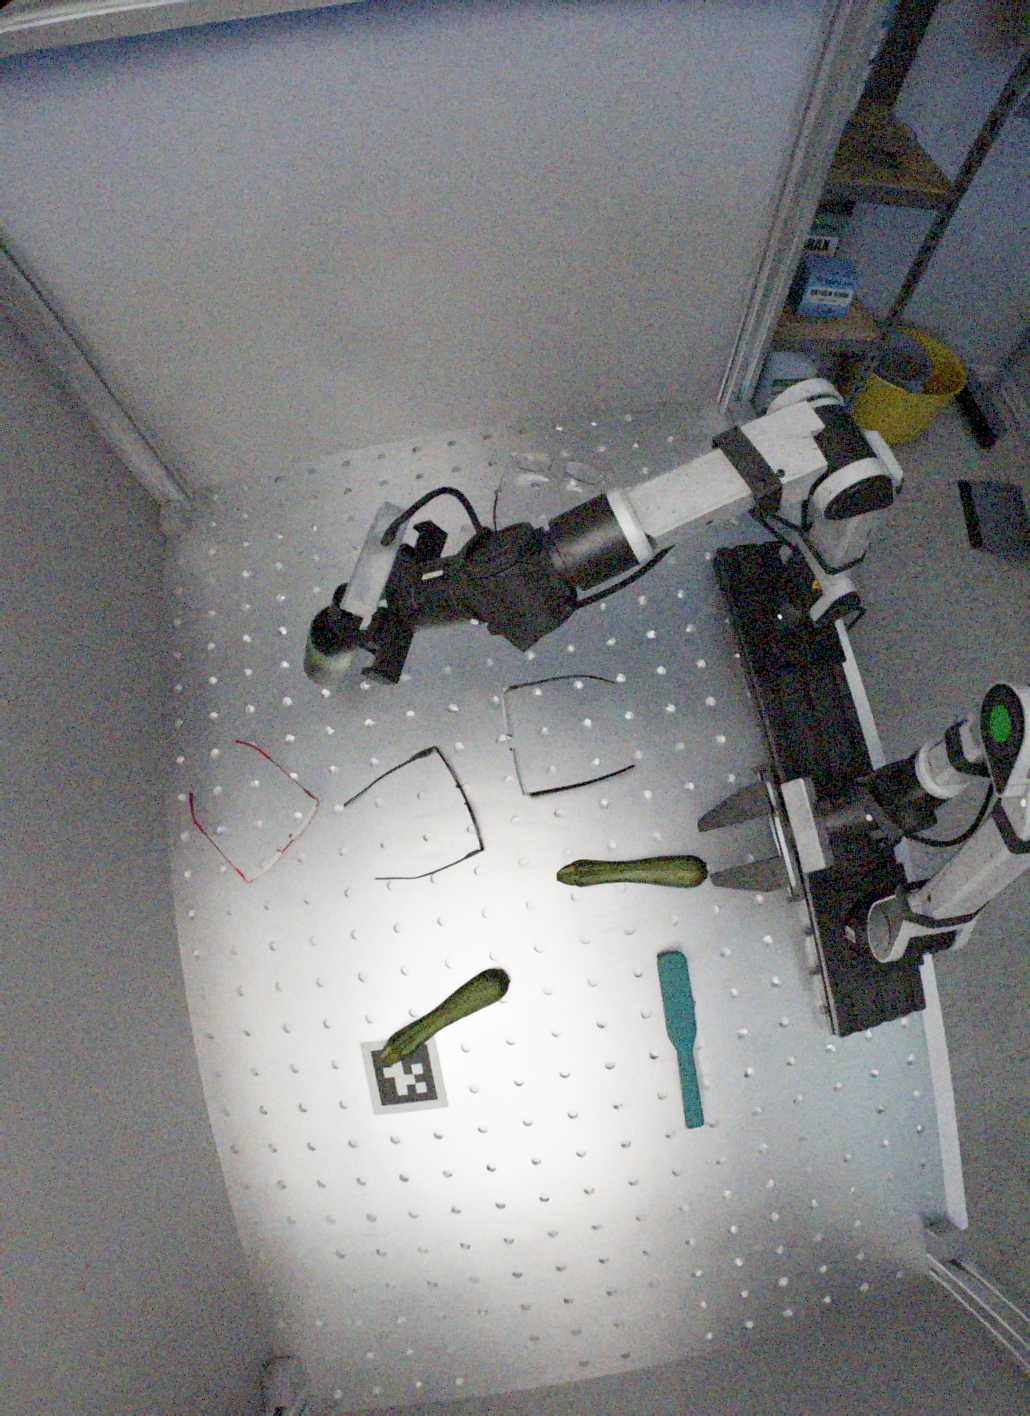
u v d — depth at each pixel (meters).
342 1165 0.720
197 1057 0.750
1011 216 1.312
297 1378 0.622
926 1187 0.708
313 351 0.776
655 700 0.881
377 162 0.538
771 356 1.549
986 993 1.449
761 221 0.682
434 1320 0.663
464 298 0.751
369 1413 0.617
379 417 0.929
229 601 0.914
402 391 0.888
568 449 0.984
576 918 0.808
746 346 0.858
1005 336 1.770
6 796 0.510
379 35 0.419
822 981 0.774
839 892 0.772
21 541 0.569
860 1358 0.572
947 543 1.779
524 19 0.426
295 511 0.953
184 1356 0.505
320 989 0.780
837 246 1.261
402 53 0.436
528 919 0.807
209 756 0.854
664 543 0.492
